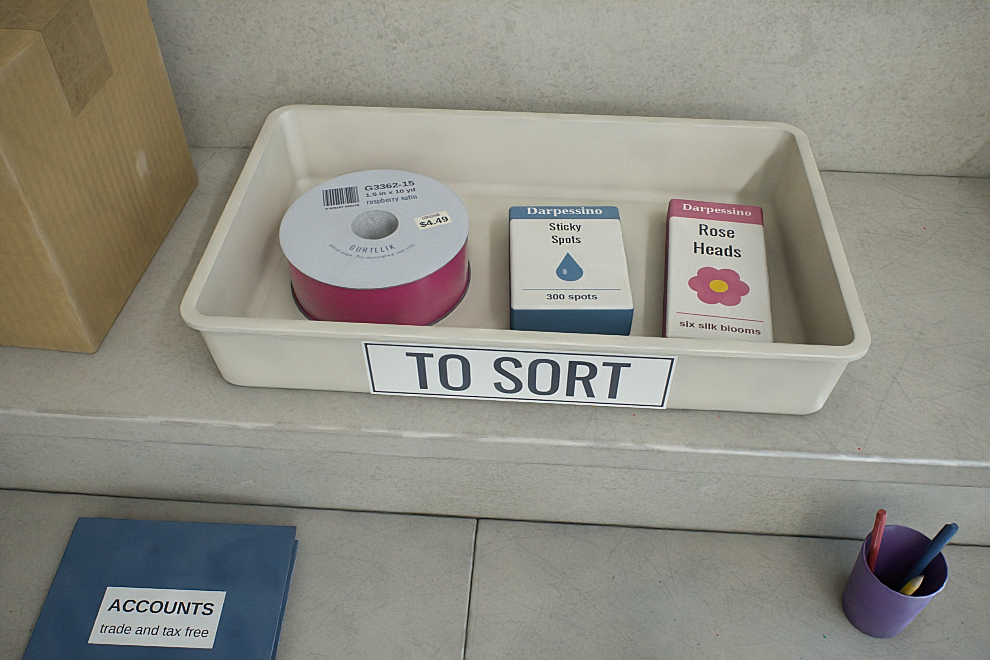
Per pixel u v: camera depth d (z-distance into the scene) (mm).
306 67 614
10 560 956
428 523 990
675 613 914
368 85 621
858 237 587
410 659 880
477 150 597
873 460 461
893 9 557
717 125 573
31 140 434
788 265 553
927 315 535
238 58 613
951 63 579
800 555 961
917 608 837
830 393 491
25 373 502
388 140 596
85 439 947
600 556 961
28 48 425
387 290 491
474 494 970
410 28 589
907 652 884
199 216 603
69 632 857
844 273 471
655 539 976
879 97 601
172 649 850
